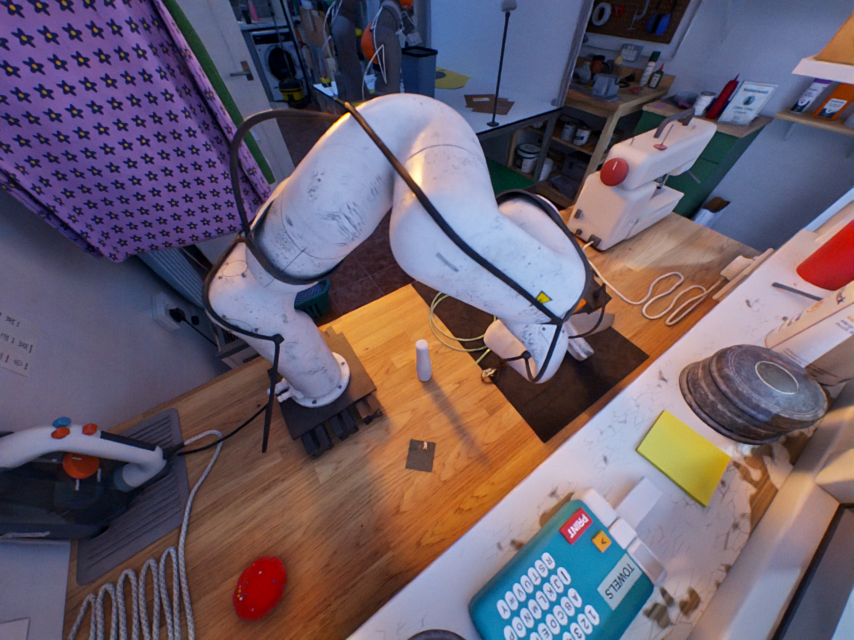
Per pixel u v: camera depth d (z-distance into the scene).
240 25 4.113
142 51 0.548
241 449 0.554
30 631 0.379
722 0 1.676
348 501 0.499
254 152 0.925
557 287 0.233
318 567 0.445
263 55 4.355
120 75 0.562
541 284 0.225
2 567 0.385
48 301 0.669
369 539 0.466
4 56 0.482
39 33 0.487
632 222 0.849
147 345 0.935
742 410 0.320
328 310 1.885
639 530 0.292
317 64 3.588
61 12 0.486
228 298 0.325
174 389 0.949
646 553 0.253
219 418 0.593
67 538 0.436
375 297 2.010
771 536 0.271
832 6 1.414
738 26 1.672
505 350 0.497
